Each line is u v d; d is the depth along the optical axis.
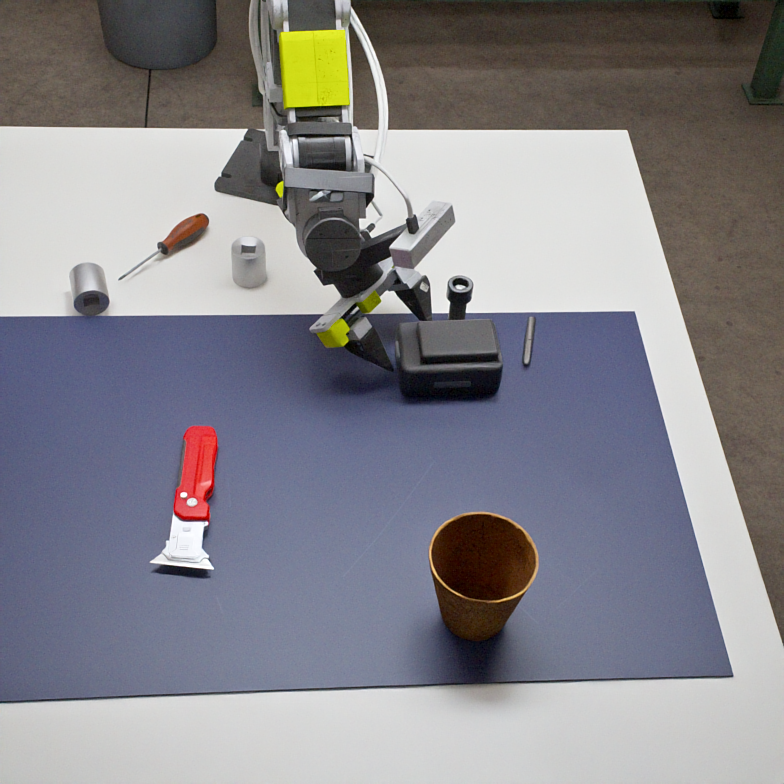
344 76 1.368
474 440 1.417
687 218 2.859
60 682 1.196
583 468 1.399
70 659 1.212
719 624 1.277
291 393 1.448
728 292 2.706
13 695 1.185
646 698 1.221
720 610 1.292
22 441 1.382
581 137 1.799
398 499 1.357
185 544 1.287
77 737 1.165
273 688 1.203
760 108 3.148
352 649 1.235
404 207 1.678
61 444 1.382
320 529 1.326
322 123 1.364
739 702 1.225
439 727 1.189
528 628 1.261
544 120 3.071
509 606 1.188
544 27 3.336
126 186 1.674
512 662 1.235
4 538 1.298
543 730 1.193
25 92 3.027
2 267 1.561
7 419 1.401
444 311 1.554
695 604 1.291
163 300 1.539
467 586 1.284
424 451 1.403
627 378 1.492
